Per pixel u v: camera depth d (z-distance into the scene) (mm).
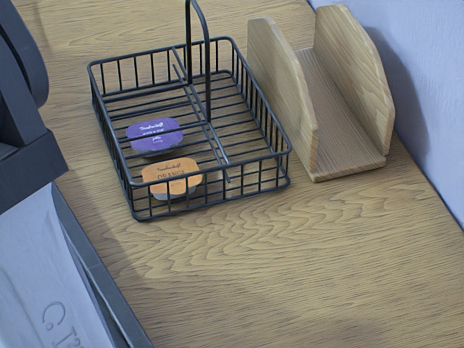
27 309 430
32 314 432
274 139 973
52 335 442
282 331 807
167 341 799
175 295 833
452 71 848
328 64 1022
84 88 1027
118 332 765
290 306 825
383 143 929
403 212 904
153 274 849
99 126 985
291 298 831
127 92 1018
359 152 944
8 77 398
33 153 412
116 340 759
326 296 833
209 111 904
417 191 923
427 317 818
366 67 925
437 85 882
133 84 1032
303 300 830
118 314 768
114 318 767
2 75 396
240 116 997
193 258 862
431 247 874
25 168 411
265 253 867
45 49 1074
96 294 791
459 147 869
